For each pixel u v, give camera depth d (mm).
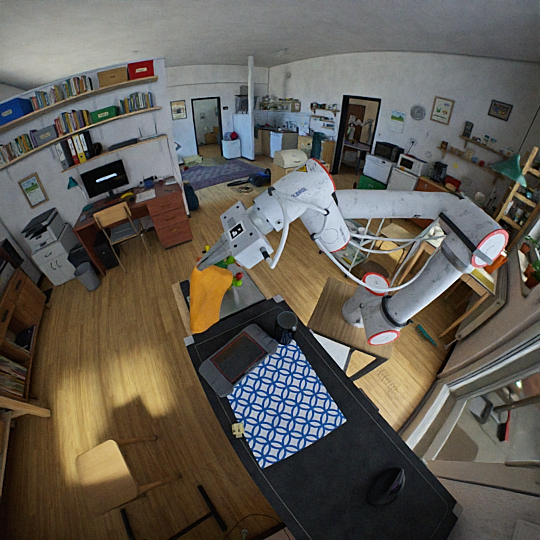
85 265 1751
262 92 5035
